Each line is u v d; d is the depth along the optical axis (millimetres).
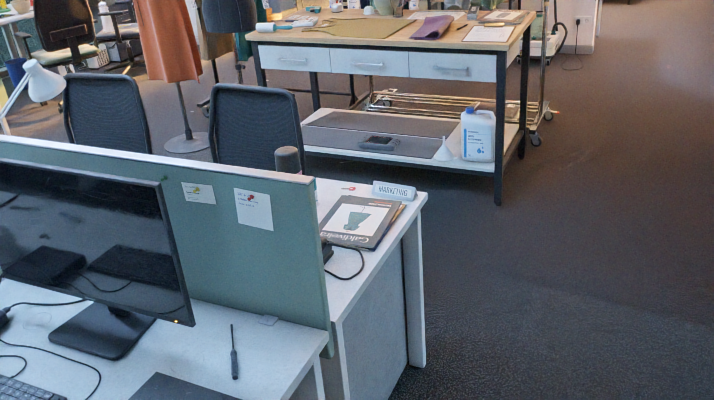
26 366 1503
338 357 1661
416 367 2428
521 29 3265
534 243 3129
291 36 3510
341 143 3857
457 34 3272
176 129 4910
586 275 2868
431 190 3702
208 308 1648
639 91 4862
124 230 1365
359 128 4048
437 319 2678
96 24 6682
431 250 3145
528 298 2755
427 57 3252
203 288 1660
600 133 4229
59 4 5138
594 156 3931
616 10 7171
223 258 1574
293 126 2471
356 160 3734
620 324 2563
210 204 1506
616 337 2498
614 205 3392
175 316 1431
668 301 2665
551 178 3719
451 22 3381
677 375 2300
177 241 1617
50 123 5260
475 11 3548
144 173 1551
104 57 6696
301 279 1494
